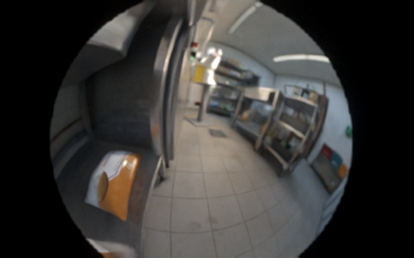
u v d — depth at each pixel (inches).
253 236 7.70
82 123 6.63
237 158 32.15
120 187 4.98
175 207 13.43
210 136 44.64
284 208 11.97
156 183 17.10
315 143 34.22
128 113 11.83
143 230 3.87
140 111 12.18
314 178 20.65
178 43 6.89
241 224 10.98
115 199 3.70
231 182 21.63
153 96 8.87
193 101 104.41
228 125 70.53
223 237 8.65
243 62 76.13
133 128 13.57
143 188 8.04
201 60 33.82
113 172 5.15
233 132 57.75
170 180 18.96
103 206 2.41
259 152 40.01
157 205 12.65
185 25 4.53
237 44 52.51
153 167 11.36
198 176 21.93
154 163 12.07
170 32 4.04
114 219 2.95
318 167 23.60
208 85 48.17
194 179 20.84
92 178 2.98
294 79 48.50
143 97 11.02
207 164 26.63
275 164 32.32
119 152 7.39
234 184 21.08
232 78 86.98
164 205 13.15
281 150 25.87
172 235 8.06
